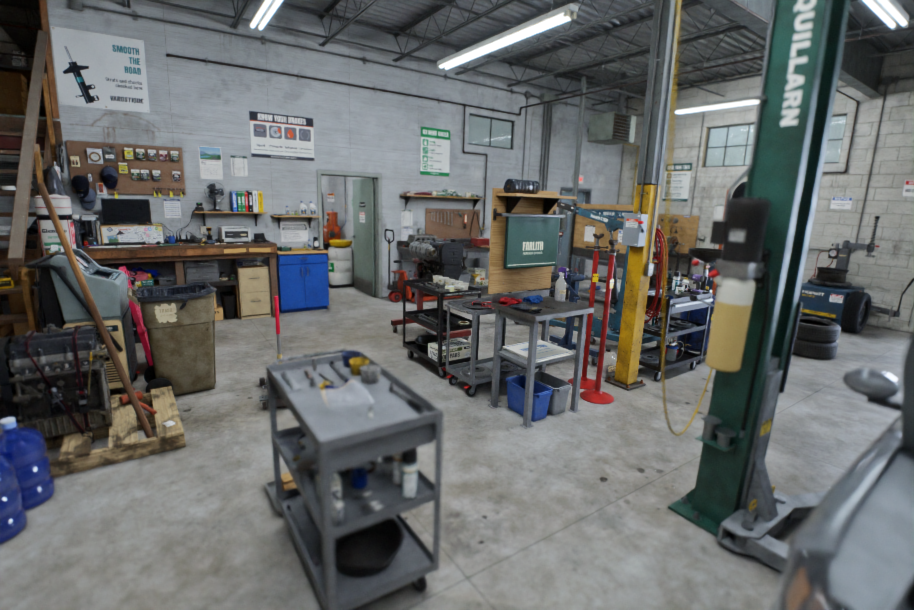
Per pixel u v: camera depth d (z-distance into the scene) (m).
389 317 6.736
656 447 3.287
